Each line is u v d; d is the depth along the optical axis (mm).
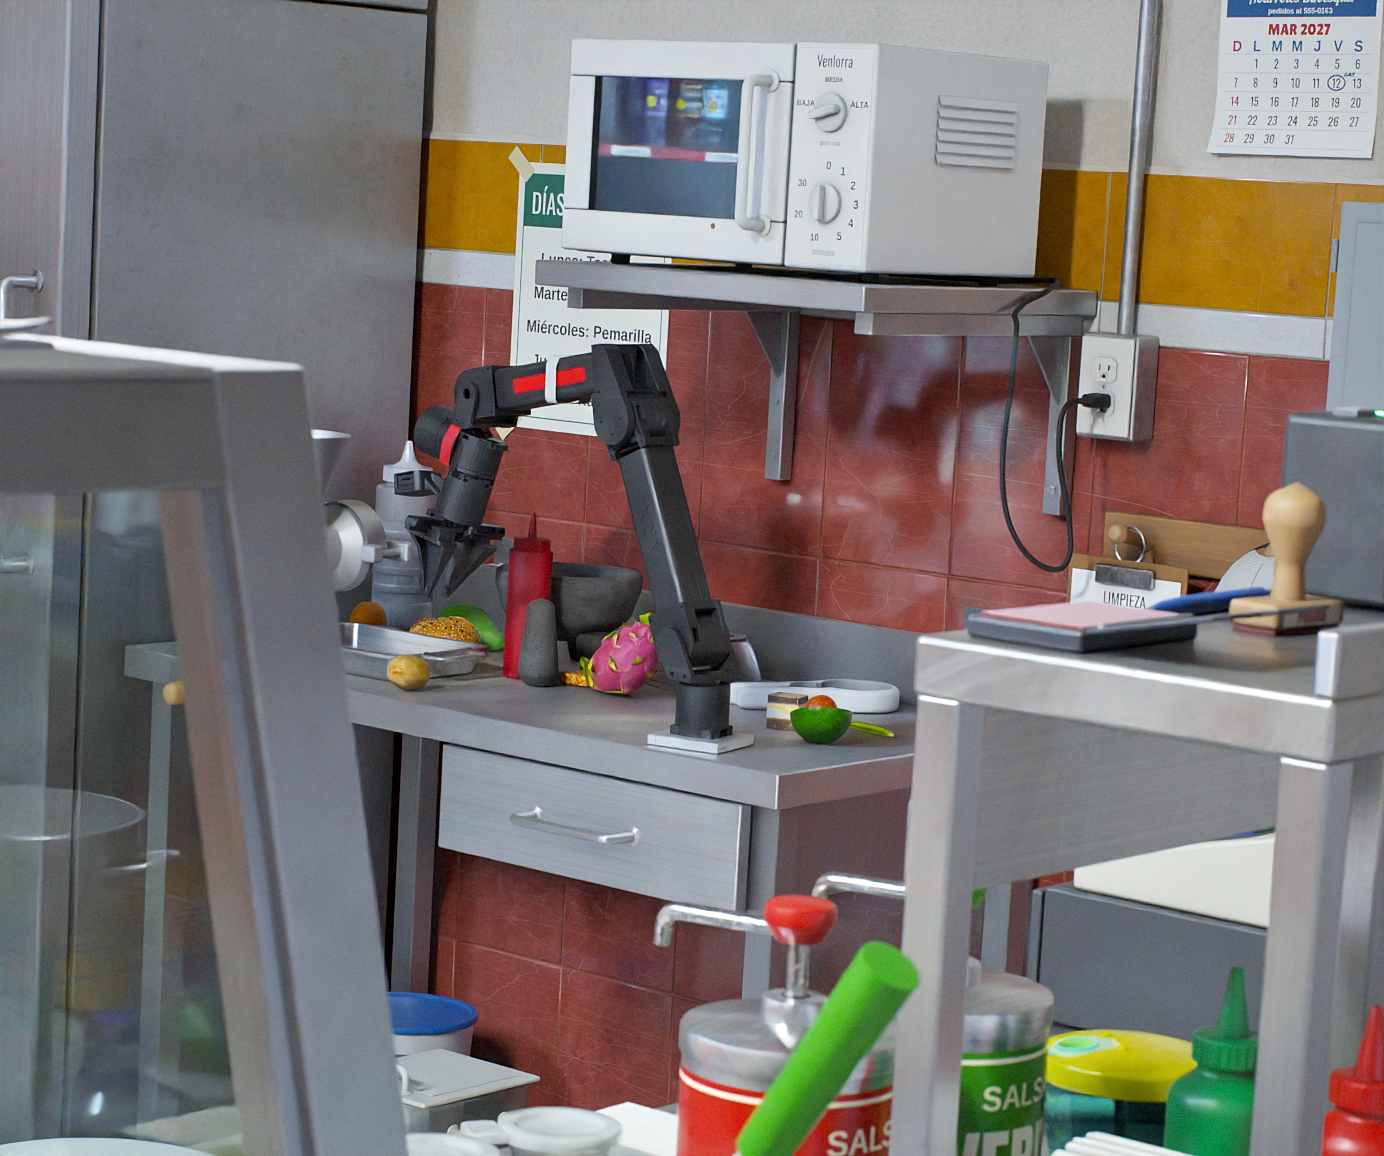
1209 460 3966
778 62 3784
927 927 1649
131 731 4436
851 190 3731
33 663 4335
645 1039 4584
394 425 4738
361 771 4771
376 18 4617
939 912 1644
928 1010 1651
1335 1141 1687
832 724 3867
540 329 4629
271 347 4543
